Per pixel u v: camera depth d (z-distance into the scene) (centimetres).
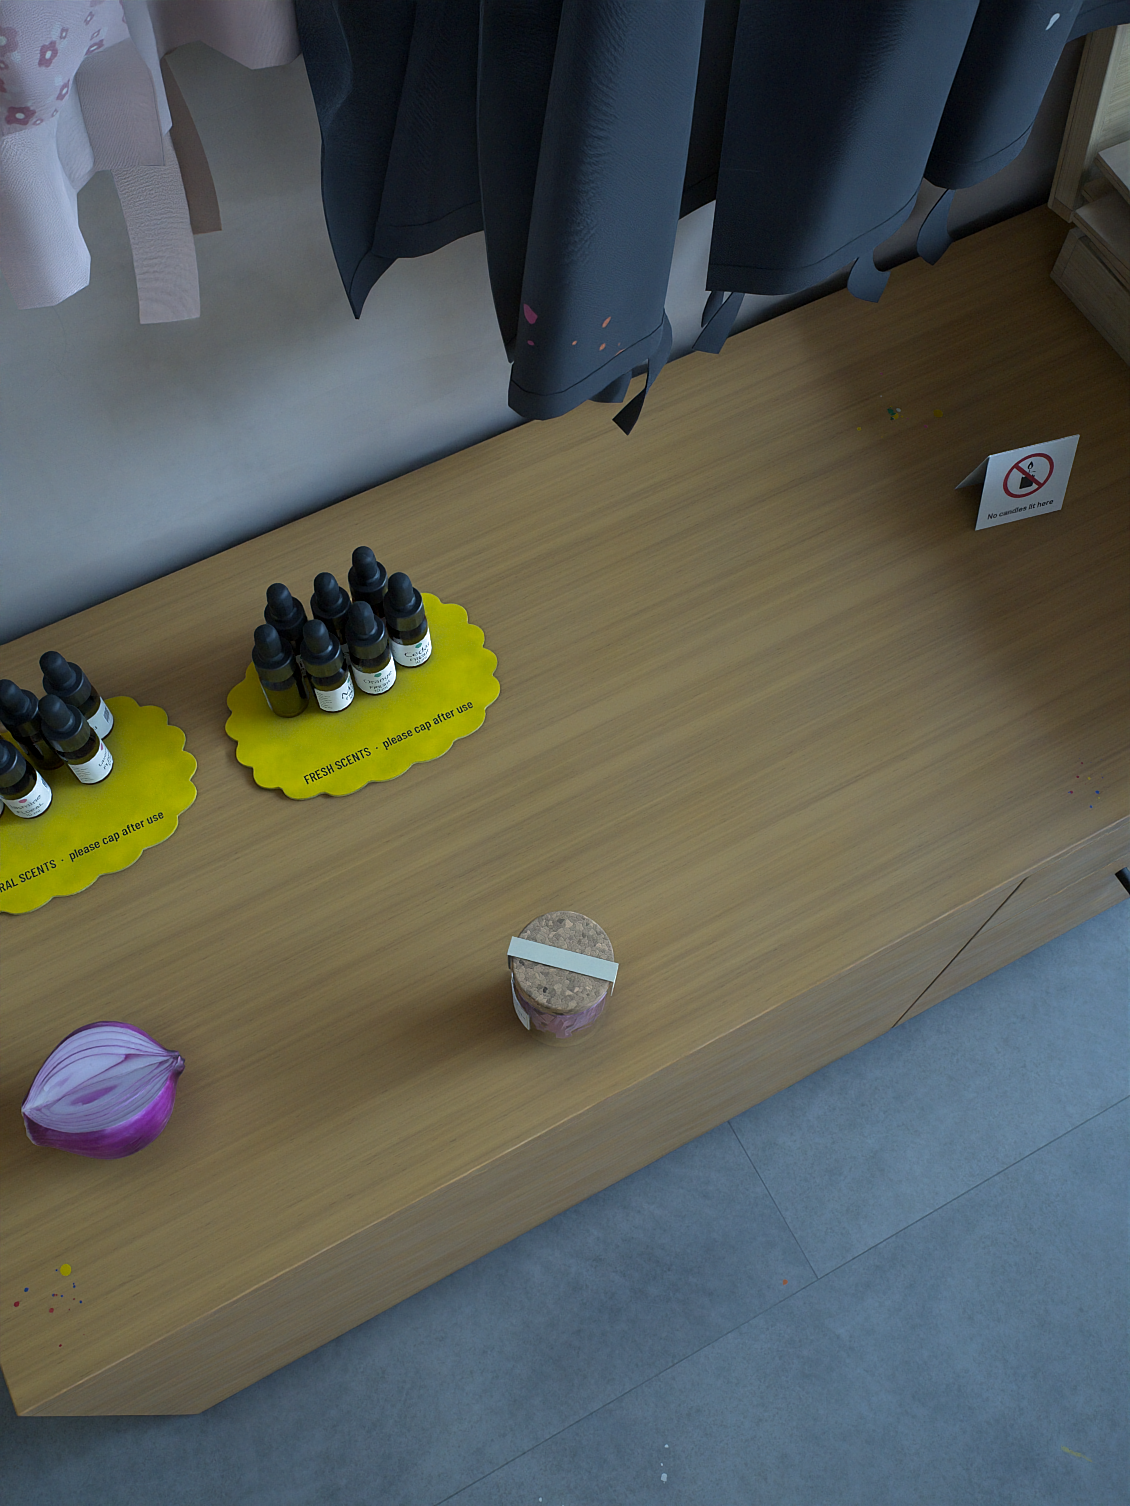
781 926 82.1
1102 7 85.1
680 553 92.8
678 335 100.1
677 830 84.6
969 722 87.7
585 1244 113.1
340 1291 89.7
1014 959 121.3
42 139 45.4
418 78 57.0
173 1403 95.3
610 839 84.3
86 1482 105.7
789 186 72.2
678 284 95.2
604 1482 106.0
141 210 57.2
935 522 94.0
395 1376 108.9
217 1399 105.5
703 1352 109.8
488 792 85.5
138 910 82.2
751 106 68.9
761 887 83.1
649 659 89.4
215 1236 74.7
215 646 89.6
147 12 48.1
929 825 84.8
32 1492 105.4
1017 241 104.5
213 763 86.2
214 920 82.0
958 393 98.5
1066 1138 116.9
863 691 88.6
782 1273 112.3
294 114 69.2
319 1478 106.0
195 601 91.0
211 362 80.3
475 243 82.6
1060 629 90.6
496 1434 107.3
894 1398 108.6
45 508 83.5
